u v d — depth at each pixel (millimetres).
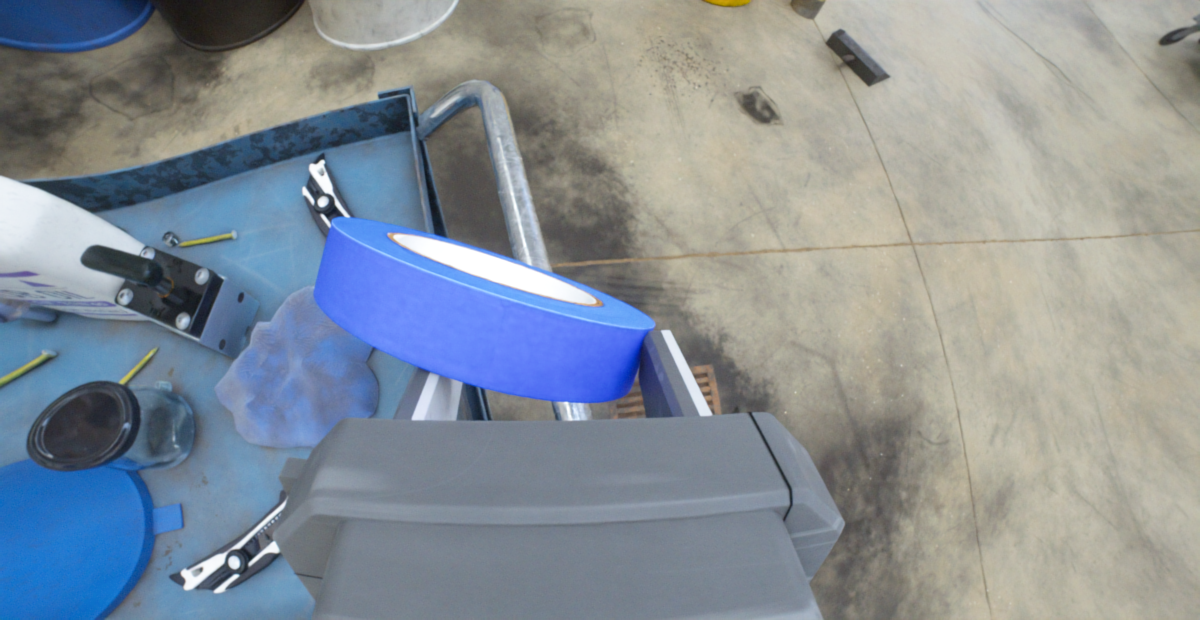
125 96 1282
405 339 123
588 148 1494
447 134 1430
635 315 185
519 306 125
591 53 1631
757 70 1752
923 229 1654
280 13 1441
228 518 334
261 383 350
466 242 1330
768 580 70
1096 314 1756
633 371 165
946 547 1269
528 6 1668
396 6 1365
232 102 1345
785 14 1926
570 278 1347
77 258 276
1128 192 2147
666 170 1516
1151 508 1457
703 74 1689
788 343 1397
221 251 406
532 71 1562
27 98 1222
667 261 1414
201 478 339
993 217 1781
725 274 1433
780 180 1587
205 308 320
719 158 1570
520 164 384
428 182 587
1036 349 1601
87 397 268
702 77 1682
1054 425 1501
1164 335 1801
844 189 1632
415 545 72
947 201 1737
